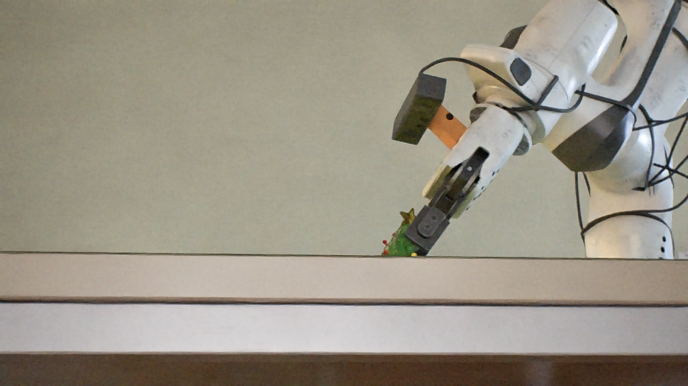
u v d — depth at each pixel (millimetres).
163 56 4259
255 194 4201
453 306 1026
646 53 1787
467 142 1588
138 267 991
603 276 1036
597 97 1737
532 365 1292
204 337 996
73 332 984
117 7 4274
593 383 1404
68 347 981
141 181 4157
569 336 1032
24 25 4216
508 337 1026
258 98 4274
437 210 1578
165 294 989
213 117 4238
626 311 1042
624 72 1781
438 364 1276
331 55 4343
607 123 1731
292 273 1005
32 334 980
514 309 1031
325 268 1009
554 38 1658
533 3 4491
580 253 4314
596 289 1033
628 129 1749
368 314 1016
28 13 4226
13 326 980
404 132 1670
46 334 981
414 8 4423
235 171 4208
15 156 4117
